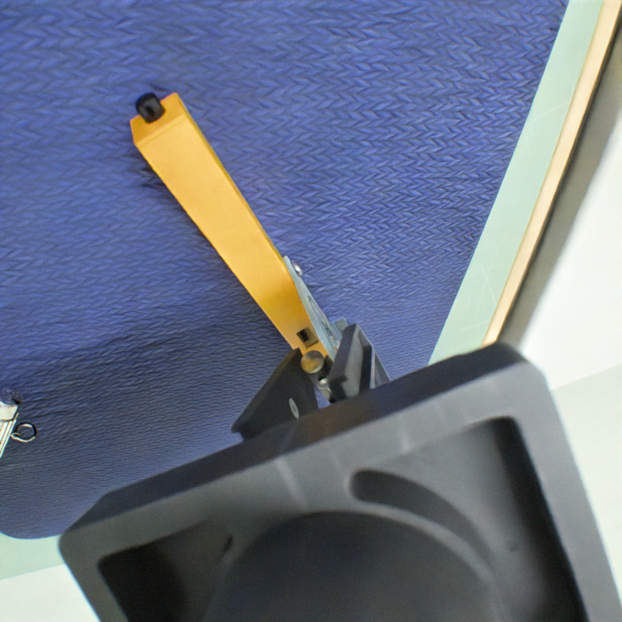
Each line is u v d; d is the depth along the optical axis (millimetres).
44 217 156
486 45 168
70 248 167
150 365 219
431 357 303
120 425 239
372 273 228
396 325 261
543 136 212
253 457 95
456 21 158
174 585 111
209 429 267
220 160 165
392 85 167
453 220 222
